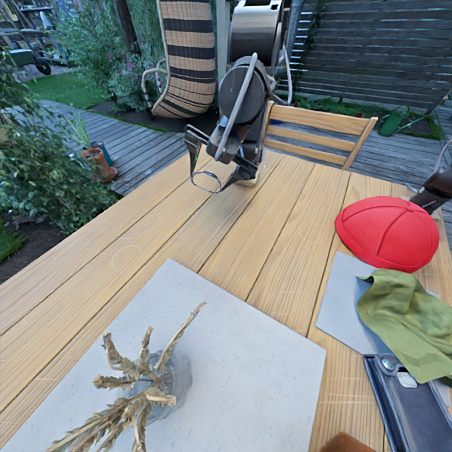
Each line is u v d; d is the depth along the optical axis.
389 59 2.550
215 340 0.303
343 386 0.280
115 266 0.424
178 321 0.323
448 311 0.291
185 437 0.234
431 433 0.225
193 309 0.335
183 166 0.693
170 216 0.524
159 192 0.596
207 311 0.332
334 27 2.616
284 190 0.586
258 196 0.570
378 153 2.095
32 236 1.436
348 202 0.541
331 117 0.682
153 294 0.355
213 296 0.349
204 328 0.314
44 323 0.349
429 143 2.213
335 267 0.403
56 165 0.947
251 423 0.241
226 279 0.397
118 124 2.582
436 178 0.419
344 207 0.528
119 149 2.100
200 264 0.422
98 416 0.140
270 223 0.497
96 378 0.143
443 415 0.235
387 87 2.740
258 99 0.228
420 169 1.874
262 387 0.263
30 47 6.463
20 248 1.364
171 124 2.805
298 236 0.466
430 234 0.346
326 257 0.425
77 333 0.338
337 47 2.732
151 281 0.372
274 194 0.574
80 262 0.434
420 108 2.956
